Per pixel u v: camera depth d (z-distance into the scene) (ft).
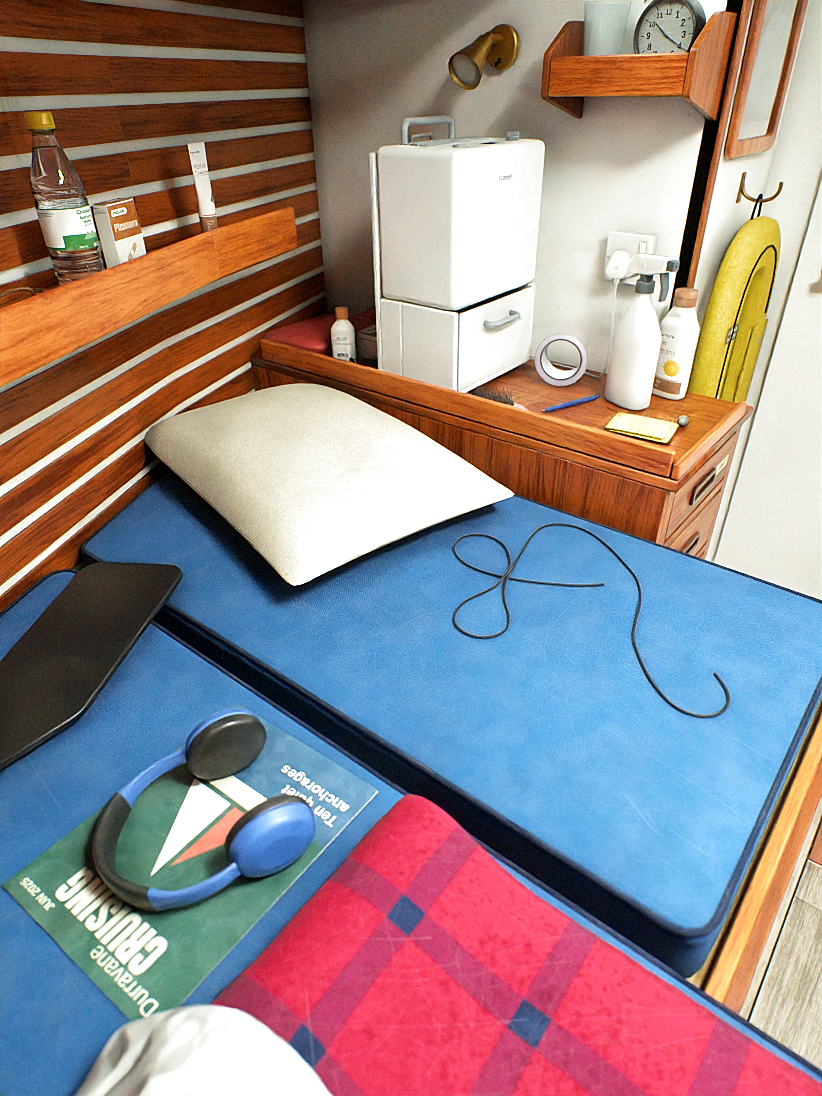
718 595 3.187
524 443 3.966
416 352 4.337
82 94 3.391
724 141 3.909
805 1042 3.745
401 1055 1.617
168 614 3.239
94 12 3.377
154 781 2.367
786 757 2.455
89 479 3.781
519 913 1.866
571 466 3.836
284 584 3.281
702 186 3.924
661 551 3.521
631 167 4.110
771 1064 1.587
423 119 4.027
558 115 4.236
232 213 4.673
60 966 1.865
